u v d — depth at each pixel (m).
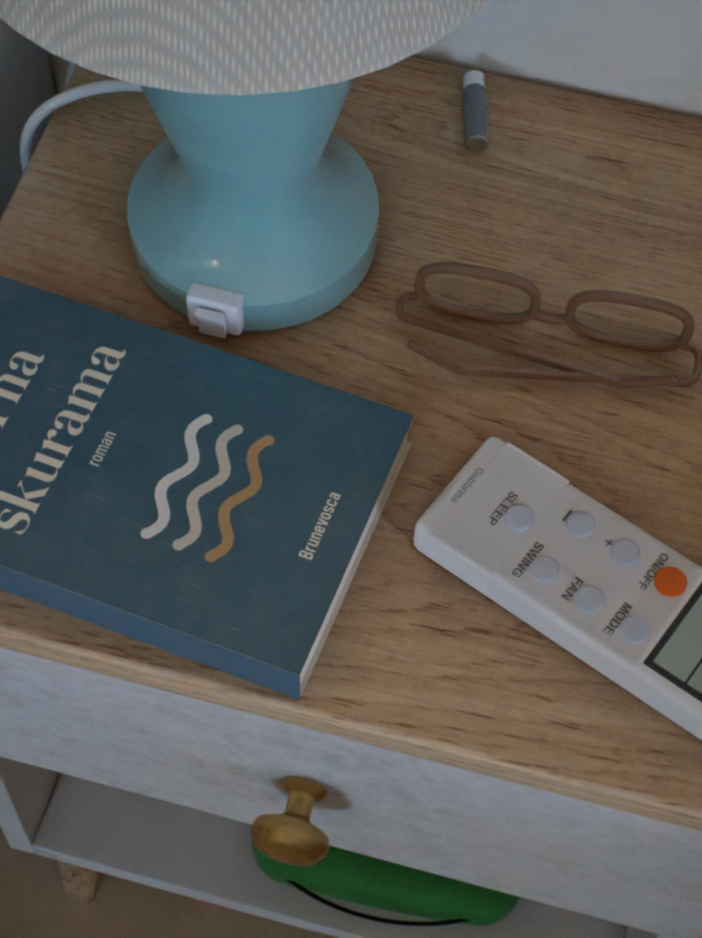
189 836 0.984
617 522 0.664
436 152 0.789
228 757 0.714
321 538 0.654
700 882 0.691
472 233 0.764
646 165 0.788
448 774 0.664
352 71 0.538
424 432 0.707
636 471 0.700
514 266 0.755
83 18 0.525
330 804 0.730
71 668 0.676
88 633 0.654
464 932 0.959
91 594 0.638
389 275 0.750
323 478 0.668
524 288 0.703
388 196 0.774
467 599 0.666
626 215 0.772
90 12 0.523
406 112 0.801
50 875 1.109
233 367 0.695
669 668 0.630
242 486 0.665
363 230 0.731
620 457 0.703
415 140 0.792
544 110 0.805
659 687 0.628
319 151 0.683
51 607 0.658
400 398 0.715
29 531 0.652
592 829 0.673
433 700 0.643
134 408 0.683
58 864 1.051
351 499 0.664
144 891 1.105
